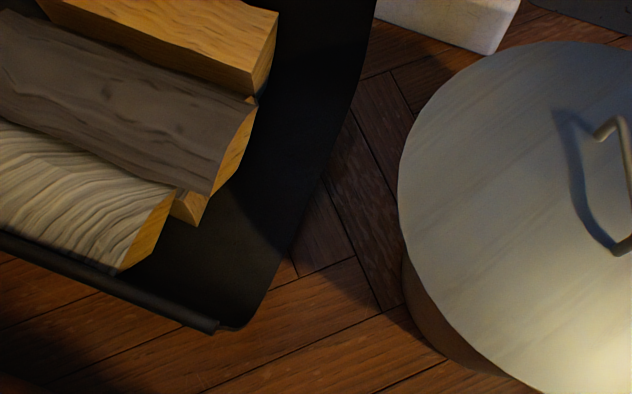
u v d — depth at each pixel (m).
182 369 0.599
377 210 0.672
